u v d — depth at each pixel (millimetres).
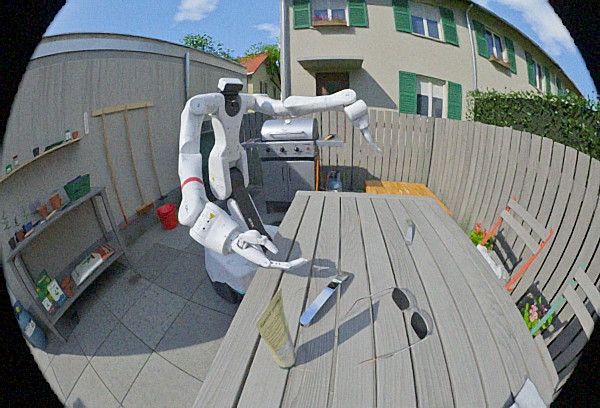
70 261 807
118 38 888
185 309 1085
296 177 2142
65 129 666
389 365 244
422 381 198
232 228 419
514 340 171
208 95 736
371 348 283
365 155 2779
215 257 1086
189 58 2208
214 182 1011
